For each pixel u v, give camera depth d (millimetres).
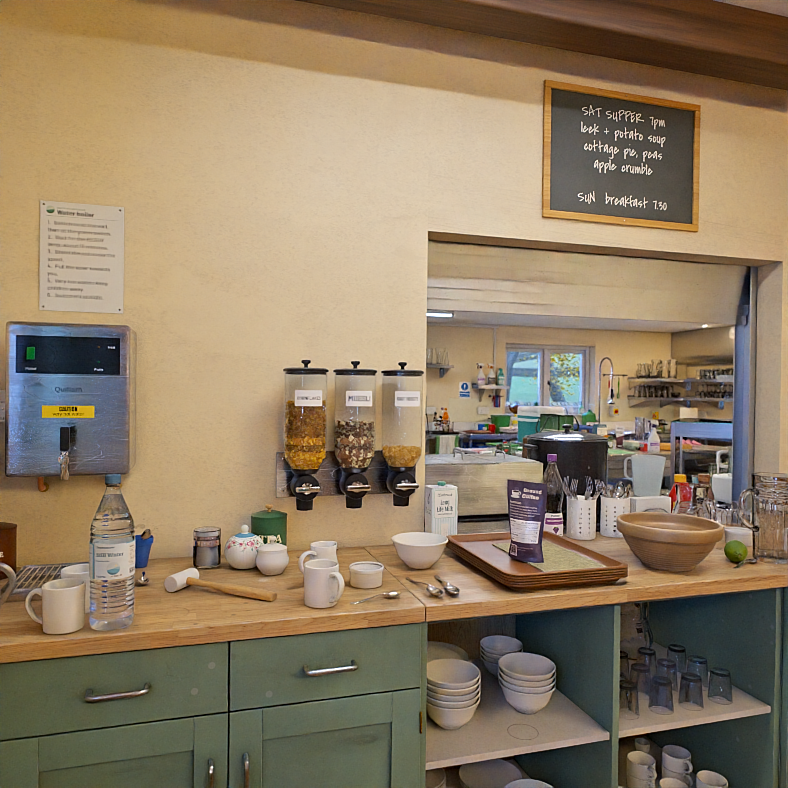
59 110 1822
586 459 2684
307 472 1905
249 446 1985
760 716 1920
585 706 1836
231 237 1961
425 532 2107
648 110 2372
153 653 1364
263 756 1441
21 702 1294
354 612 1470
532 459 2800
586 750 1830
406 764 1530
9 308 1793
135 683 1355
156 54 1893
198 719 1392
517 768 2108
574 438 2691
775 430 2596
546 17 1843
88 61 1841
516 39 1958
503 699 1909
